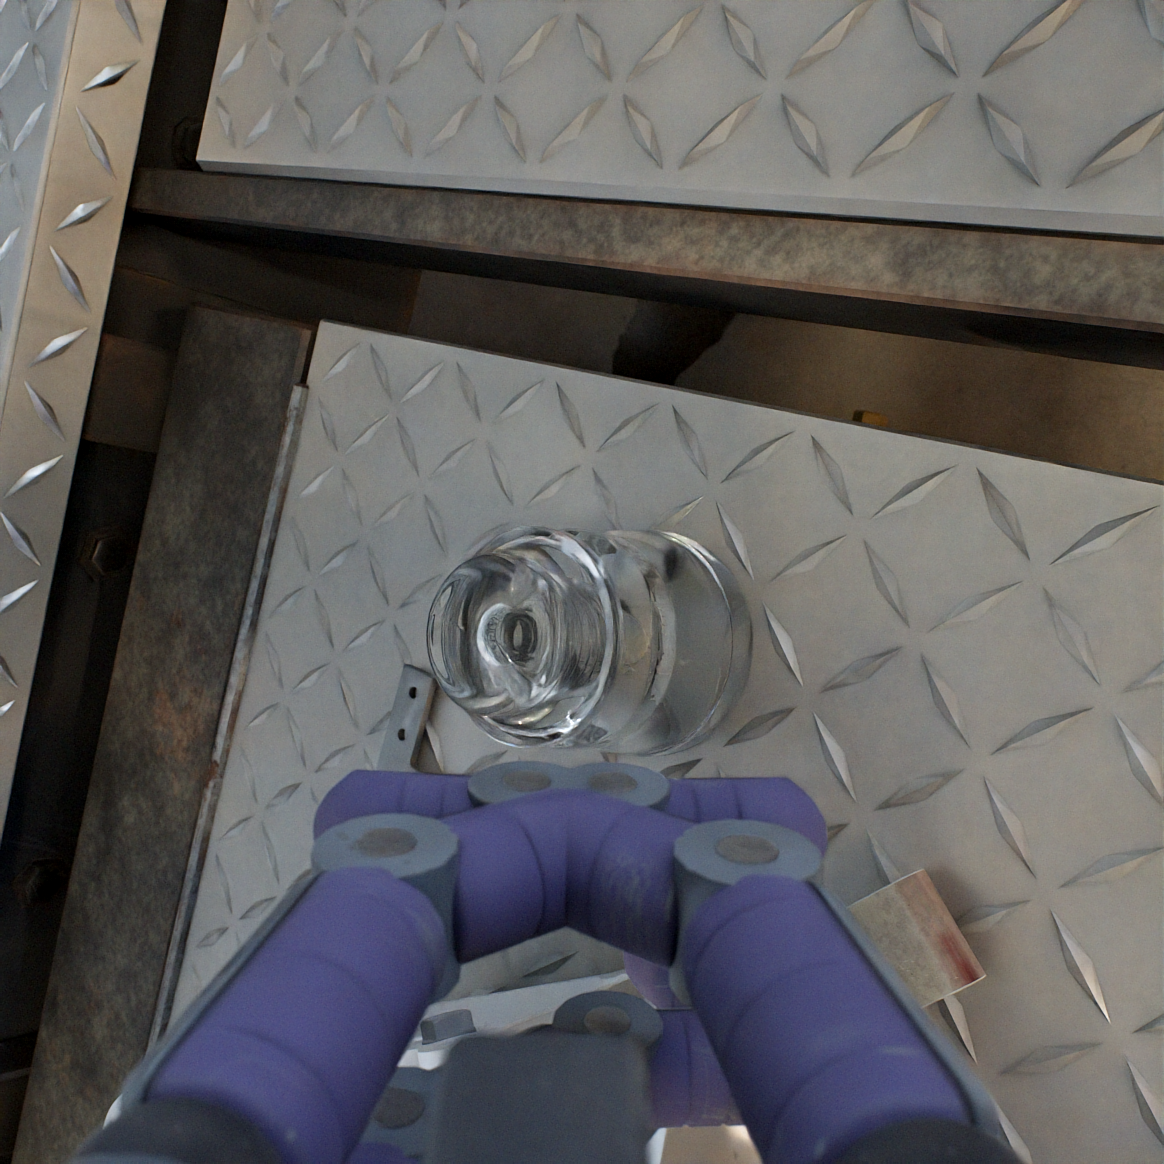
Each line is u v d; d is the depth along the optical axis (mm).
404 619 513
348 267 774
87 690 714
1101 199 301
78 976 667
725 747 406
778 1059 119
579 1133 70
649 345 1593
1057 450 1243
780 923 138
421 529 510
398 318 819
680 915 157
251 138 541
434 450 507
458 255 474
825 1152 108
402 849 157
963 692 354
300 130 520
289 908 143
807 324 1441
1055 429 1245
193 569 616
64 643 693
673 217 392
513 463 477
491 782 183
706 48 383
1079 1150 326
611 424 446
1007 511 348
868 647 375
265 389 585
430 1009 443
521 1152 68
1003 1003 342
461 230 457
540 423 469
